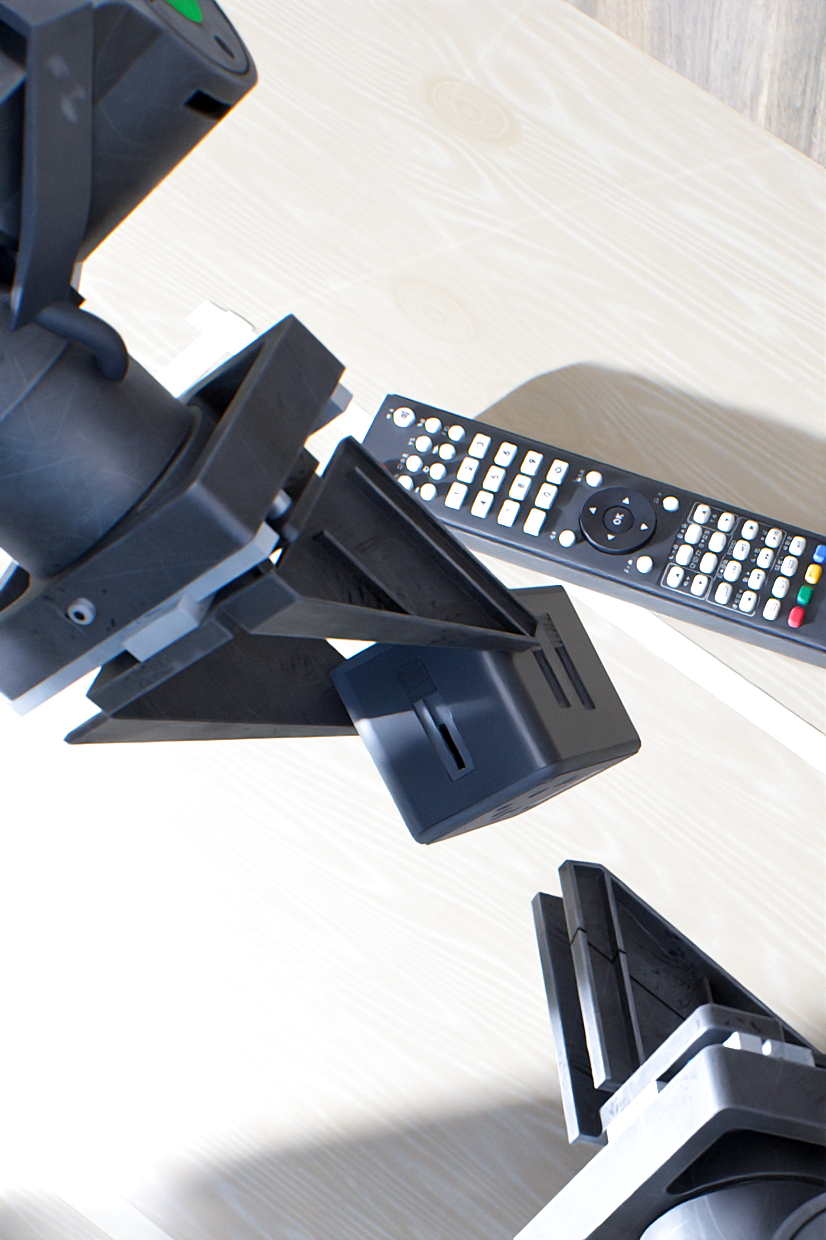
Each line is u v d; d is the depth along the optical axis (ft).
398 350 3.171
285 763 2.941
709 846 2.932
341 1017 2.824
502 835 2.922
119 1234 2.713
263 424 1.777
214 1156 2.753
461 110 3.321
